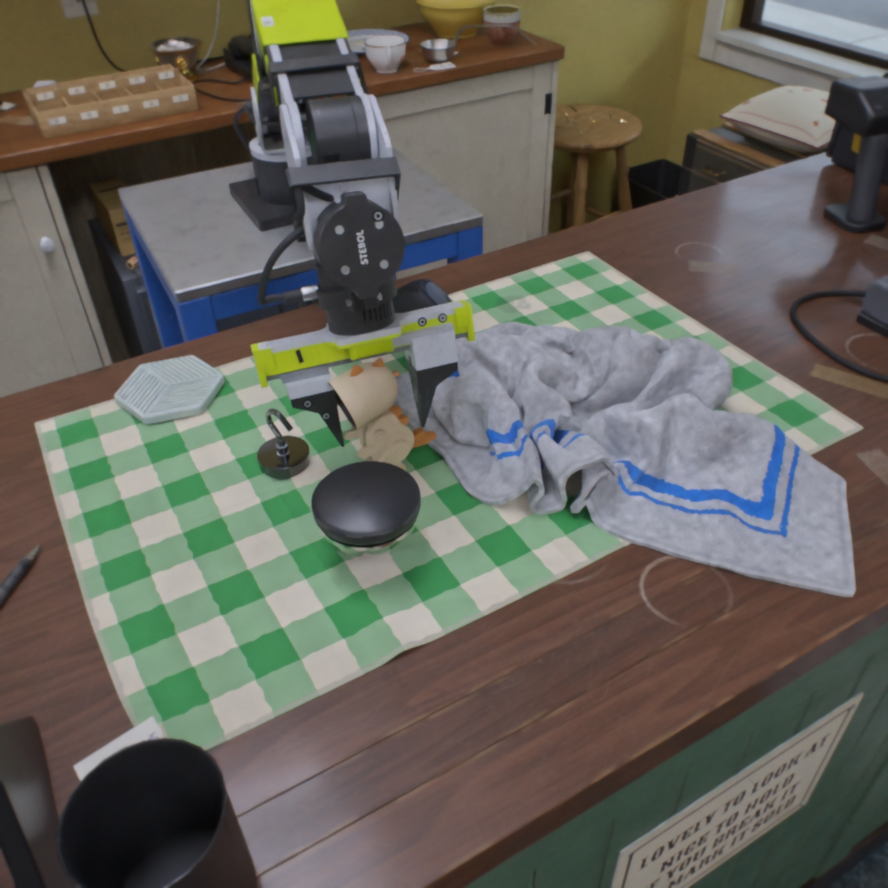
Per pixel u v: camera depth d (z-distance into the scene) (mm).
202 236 1090
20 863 413
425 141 1961
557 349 826
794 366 868
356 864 490
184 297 988
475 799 519
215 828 504
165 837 502
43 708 575
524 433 721
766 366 868
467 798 519
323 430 802
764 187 1216
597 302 974
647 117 2776
